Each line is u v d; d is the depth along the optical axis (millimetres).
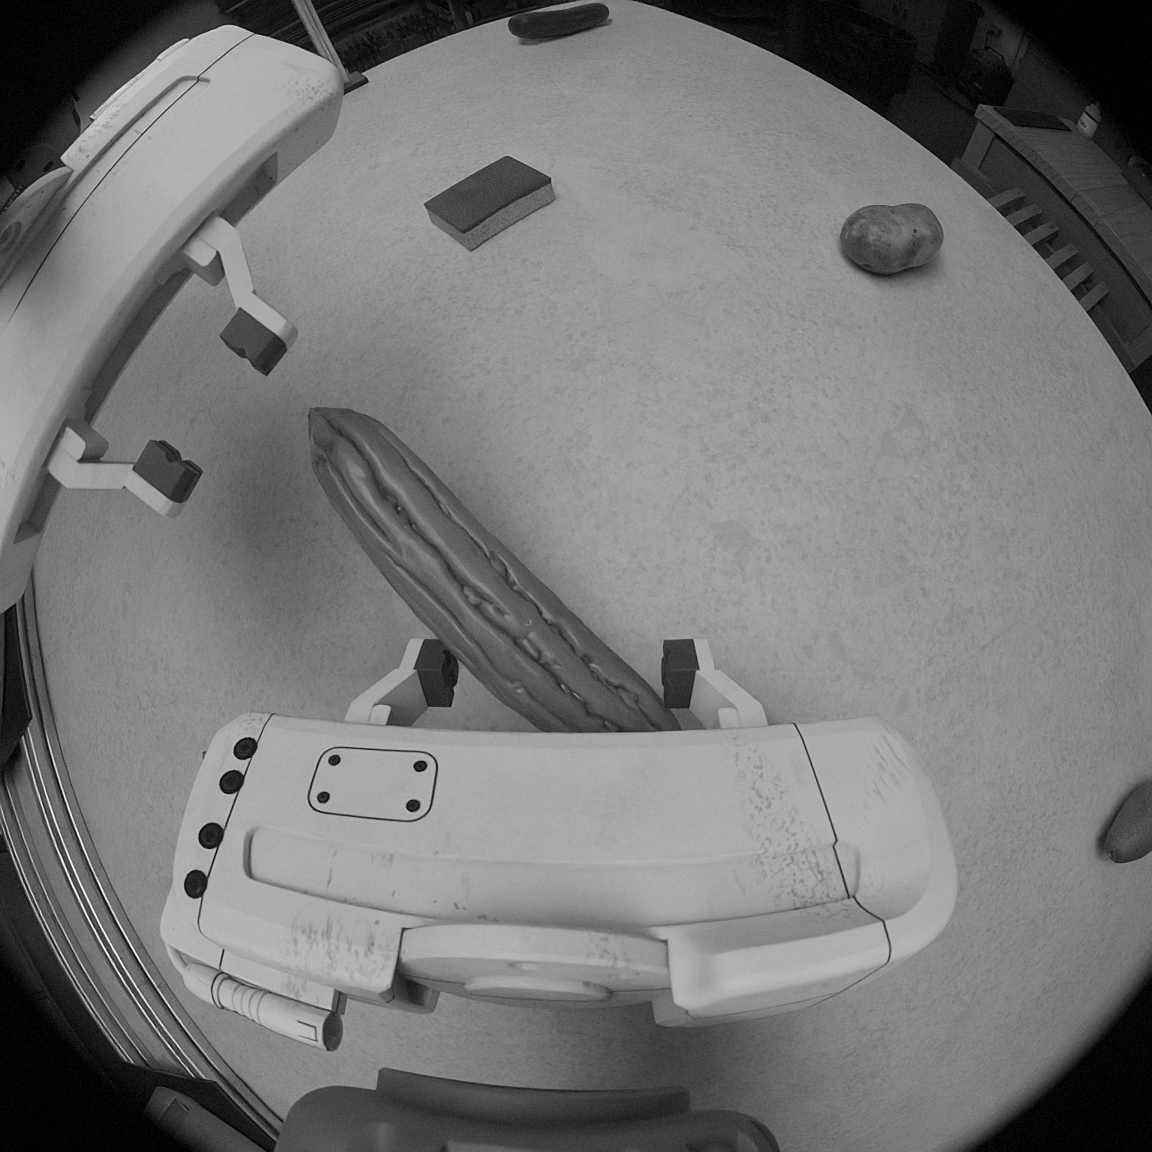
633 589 274
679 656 168
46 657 315
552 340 308
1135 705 216
